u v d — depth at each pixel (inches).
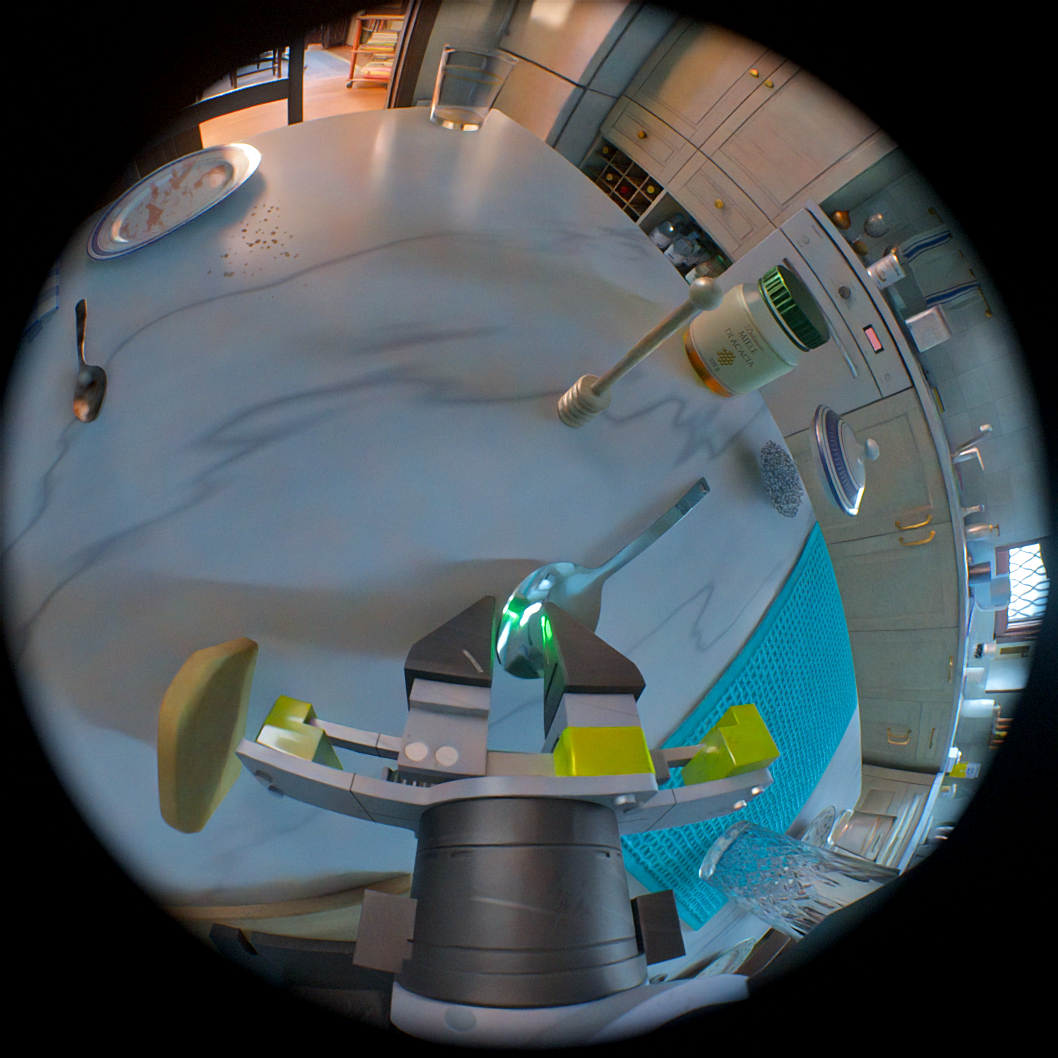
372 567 5.73
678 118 26.03
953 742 27.16
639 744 3.11
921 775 27.48
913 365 20.49
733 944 6.76
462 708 3.58
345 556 5.60
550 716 4.35
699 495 8.46
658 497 8.09
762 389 40.28
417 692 3.63
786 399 37.93
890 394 24.97
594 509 7.40
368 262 6.61
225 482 4.99
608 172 42.85
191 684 2.58
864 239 26.23
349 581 5.56
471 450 6.70
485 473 6.72
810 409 35.57
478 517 6.53
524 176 9.18
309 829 4.26
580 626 5.40
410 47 20.21
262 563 5.06
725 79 16.58
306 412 5.72
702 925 6.34
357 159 7.03
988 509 24.68
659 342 4.89
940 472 22.31
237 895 3.02
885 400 25.92
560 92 27.62
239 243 5.46
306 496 5.52
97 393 3.77
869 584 36.59
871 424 28.88
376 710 5.29
